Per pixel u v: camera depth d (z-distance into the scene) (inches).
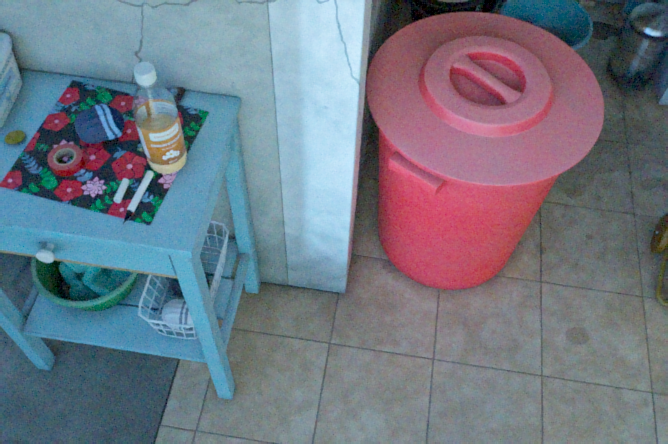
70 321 67.44
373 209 87.06
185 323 65.63
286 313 78.86
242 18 48.92
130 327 67.23
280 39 49.98
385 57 67.10
